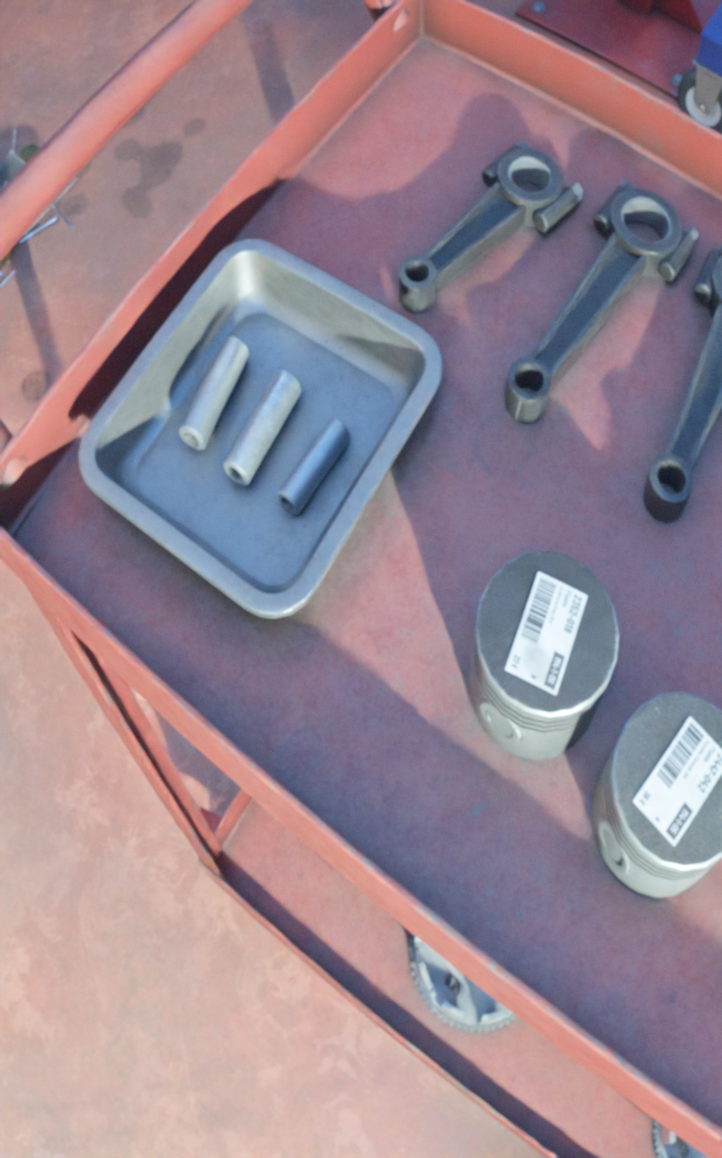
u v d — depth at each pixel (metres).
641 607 0.462
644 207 0.551
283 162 0.571
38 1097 1.066
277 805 0.412
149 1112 1.061
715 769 0.377
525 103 0.609
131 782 1.228
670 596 0.463
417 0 0.615
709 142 0.547
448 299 0.540
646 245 0.531
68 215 1.643
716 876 0.408
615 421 0.504
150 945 1.144
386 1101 1.062
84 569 0.482
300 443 0.501
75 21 1.906
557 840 0.419
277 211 0.574
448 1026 0.963
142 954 1.140
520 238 0.558
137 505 0.460
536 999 0.355
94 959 1.137
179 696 0.410
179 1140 1.047
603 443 0.499
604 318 0.523
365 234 0.563
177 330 0.503
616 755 0.384
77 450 0.511
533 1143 0.874
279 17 1.853
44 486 0.502
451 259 0.533
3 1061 1.083
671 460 0.473
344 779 0.435
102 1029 1.102
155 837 1.199
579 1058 0.379
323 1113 1.059
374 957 0.996
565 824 0.422
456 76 0.622
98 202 1.651
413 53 0.634
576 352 0.512
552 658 0.400
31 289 1.575
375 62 0.608
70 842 1.198
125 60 1.825
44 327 1.538
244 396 0.514
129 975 1.129
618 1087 0.373
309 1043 1.093
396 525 0.484
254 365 0.522
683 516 0.481
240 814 1.060
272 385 0.497
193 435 0.490
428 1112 1.055
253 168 0.546
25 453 0.478
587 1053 0.360
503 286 0.543
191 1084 1.075
